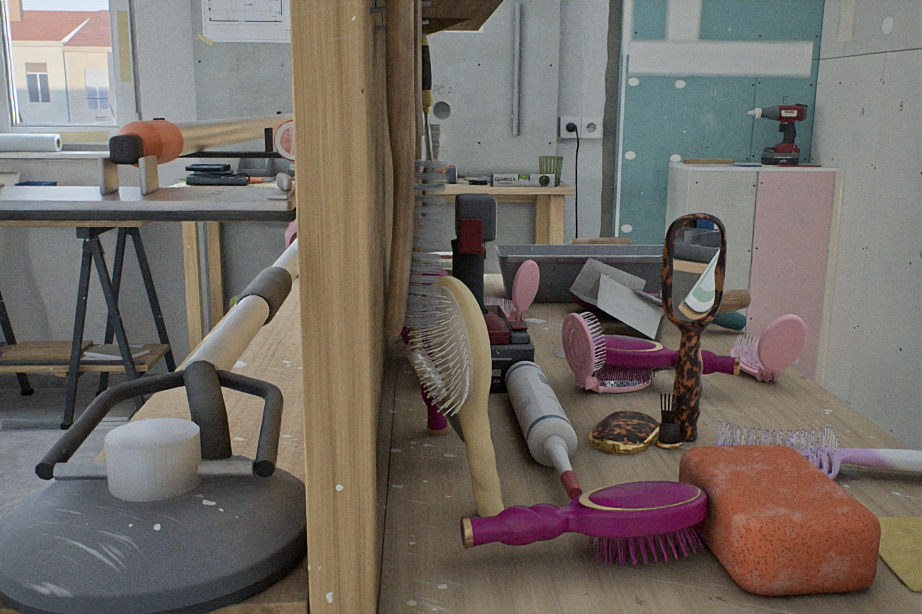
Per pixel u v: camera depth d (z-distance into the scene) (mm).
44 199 593
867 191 3064
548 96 3401
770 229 3277
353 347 573
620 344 1130
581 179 3543
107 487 670
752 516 658
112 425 3165
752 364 1210
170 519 626
